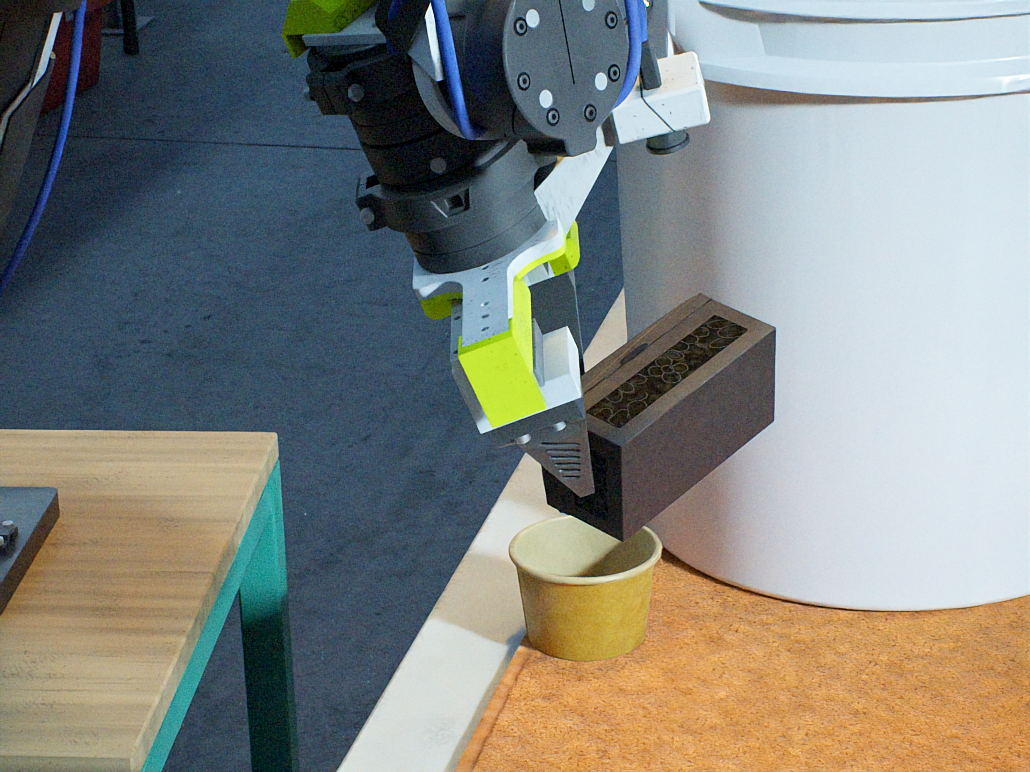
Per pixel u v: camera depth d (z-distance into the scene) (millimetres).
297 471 3599
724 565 1335
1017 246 1231
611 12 941
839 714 1218
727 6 1201
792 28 1196
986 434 1268
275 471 1534
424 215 987
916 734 1199
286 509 3486
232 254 4433
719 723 1213
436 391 3849
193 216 4625
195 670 1332
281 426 3745
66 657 1288
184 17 5929
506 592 1352
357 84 958
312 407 3807
